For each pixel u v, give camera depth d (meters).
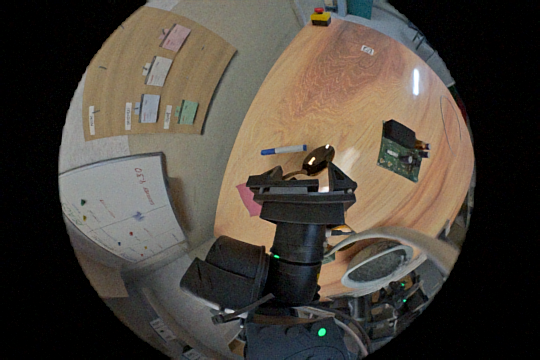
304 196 0.080
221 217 0.537
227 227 0.527
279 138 0.260
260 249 0.071
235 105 0.456
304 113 0.210
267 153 0.270
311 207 0.074
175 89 0.169
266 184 0.106
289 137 0.245
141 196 0.218
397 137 0.078
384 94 0.075
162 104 0.164
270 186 0.103
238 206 0.410
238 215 0.427
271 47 0.269
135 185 0.179
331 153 0.121
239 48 0.202
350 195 0.060
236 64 0.269
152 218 0.302
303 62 0.162
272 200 0.091
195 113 0.305
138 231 0.196
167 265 0.523
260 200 0.098
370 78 0.081
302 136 0.227
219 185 0.798
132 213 0.166
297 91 0.203
